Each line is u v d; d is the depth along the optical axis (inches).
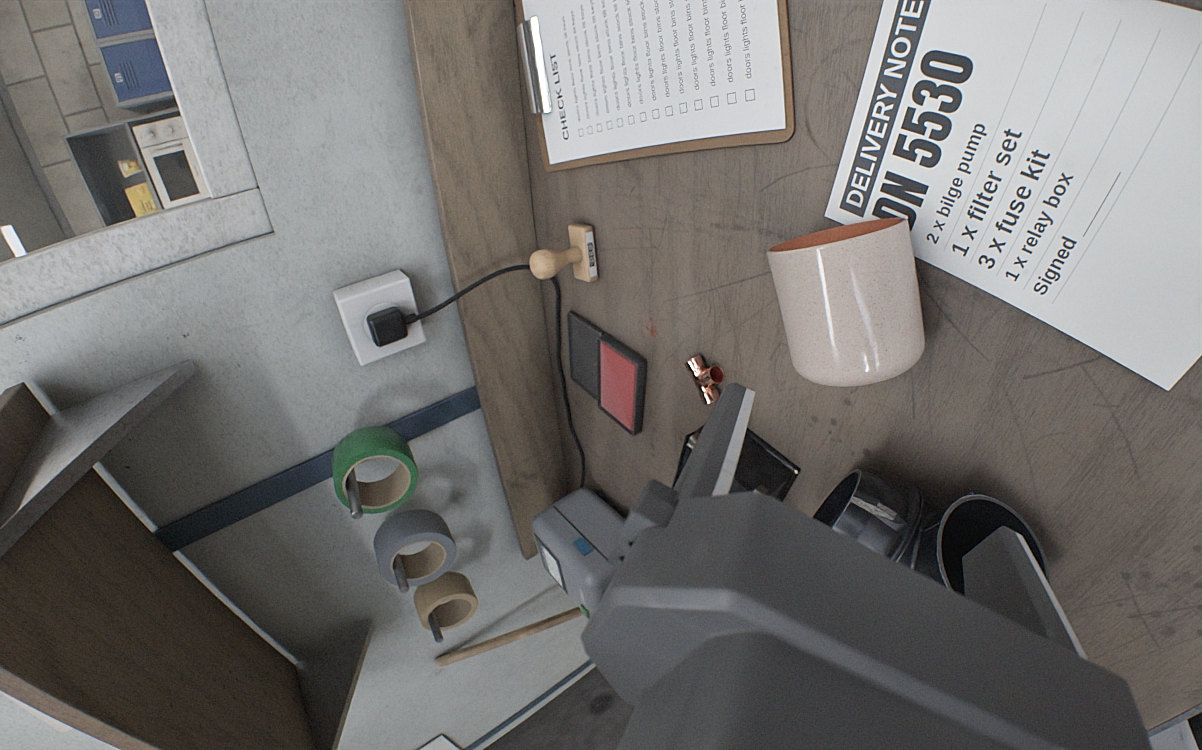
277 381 18.34
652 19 11.71
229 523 18.88
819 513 12.75
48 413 12.05
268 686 19.57
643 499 3.31
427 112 16.58
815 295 8.47
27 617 7.96
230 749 13.59
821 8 8.33
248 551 20.30
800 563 2.57
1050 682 2.20
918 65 7.38
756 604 2.29
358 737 32.42
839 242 7.78
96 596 10.99
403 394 23.02
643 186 15.36
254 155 14.13
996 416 8.91
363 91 15.59
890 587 2.58
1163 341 5.78
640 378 19.59
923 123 7.83
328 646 25.76
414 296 21.16
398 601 28.98
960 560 10.58
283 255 16.43
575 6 13.74
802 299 8.76
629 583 2.74
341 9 13.61
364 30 14.48
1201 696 6.21
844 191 9.88
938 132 7.68
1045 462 8.26
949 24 6.60
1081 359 7.09
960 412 9.62
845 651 2.17
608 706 11.89
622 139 14.92
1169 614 6.64
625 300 18.91
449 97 16.83
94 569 11.47
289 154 14.93
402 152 17.76
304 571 23.08
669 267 16.03
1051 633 3.20
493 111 18.29
